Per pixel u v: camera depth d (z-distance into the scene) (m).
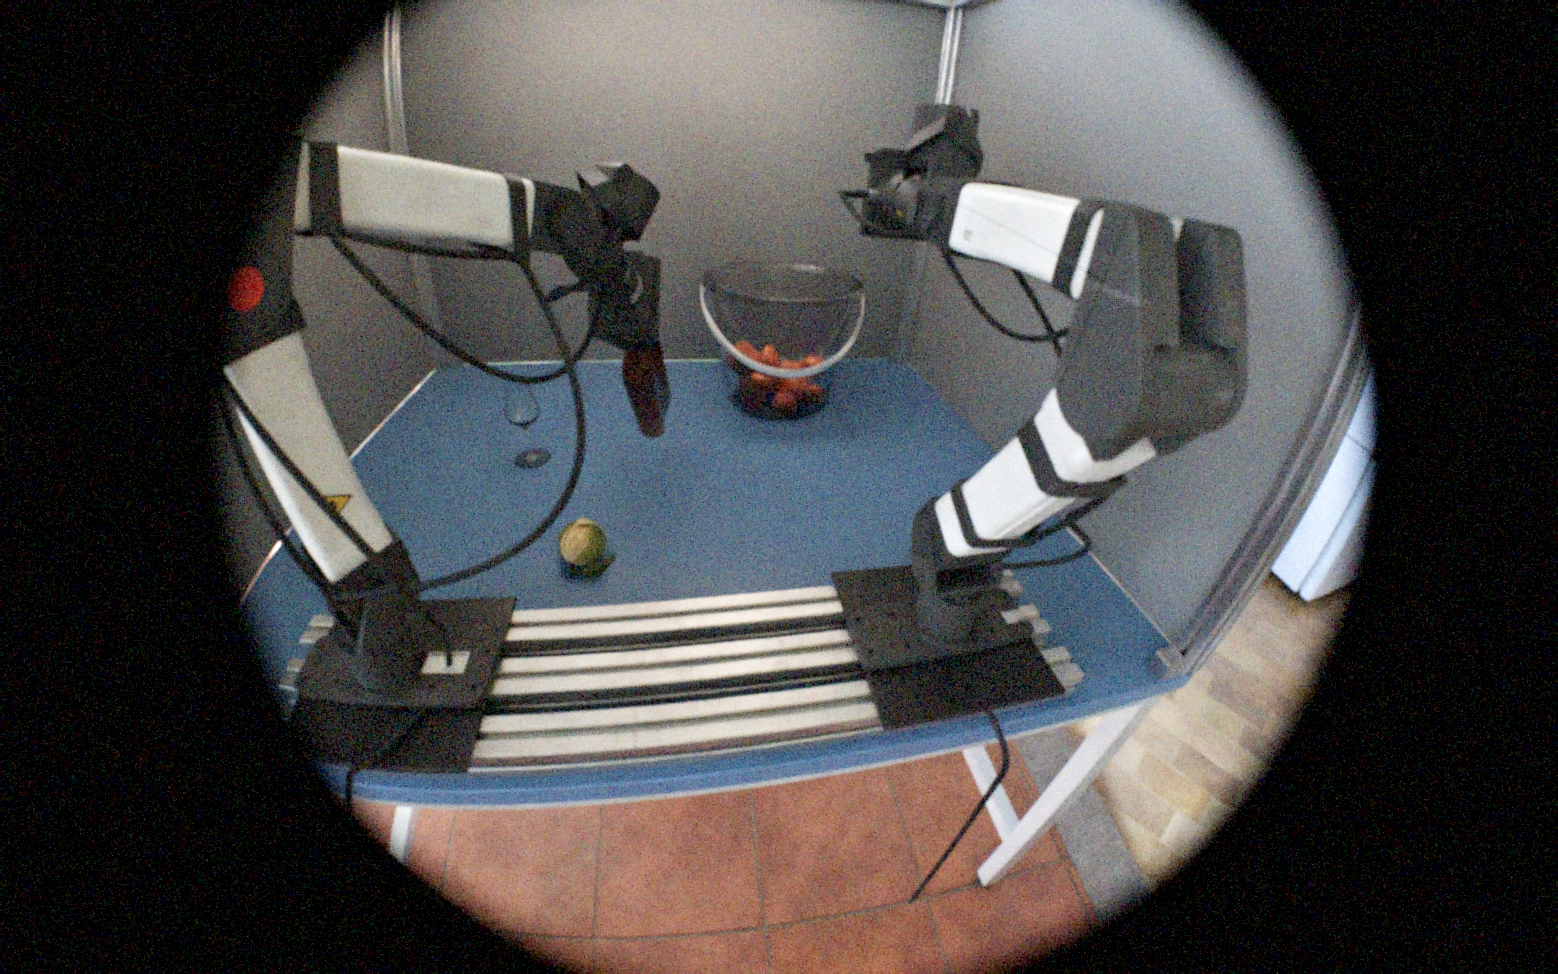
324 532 0.333
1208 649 0.522
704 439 0.944
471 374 1.125
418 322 0.329
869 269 1.244
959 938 0.840
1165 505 0.600
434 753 0.379
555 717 0.430
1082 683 0.537
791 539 0.721
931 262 1.203
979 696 0.472
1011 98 0.853
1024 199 0.344
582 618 0.530
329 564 0.337
